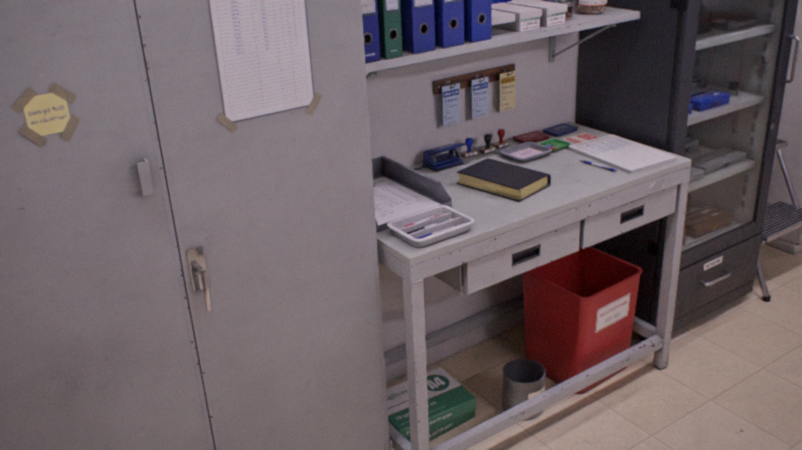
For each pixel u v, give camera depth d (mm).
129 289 1671
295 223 1856
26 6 1388
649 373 2815
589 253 2868
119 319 1680
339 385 2099
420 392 2141
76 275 1596
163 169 1629
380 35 2015
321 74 1768
